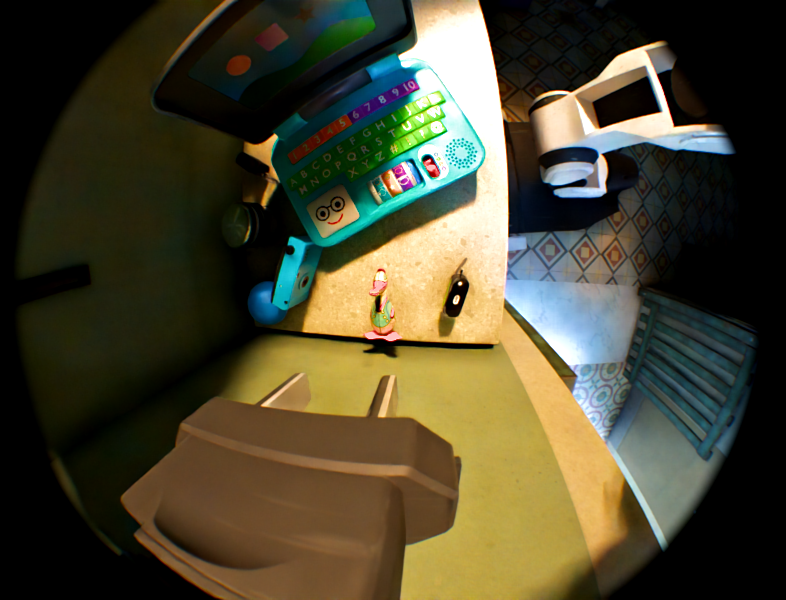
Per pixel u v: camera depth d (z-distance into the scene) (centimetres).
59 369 9.9
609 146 29.4
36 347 7.4
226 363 33.5
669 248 76.1
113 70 9.1
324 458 5.9
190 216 28.9
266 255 40.6
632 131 19.8
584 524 8.7
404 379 31.0
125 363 18.9
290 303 35.0
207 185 31.0
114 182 15.7
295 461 5.9
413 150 27.2
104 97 10.0
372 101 25.5
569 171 37.5
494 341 35.7
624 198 79.3
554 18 57.9
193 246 30.2
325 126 27.7
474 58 25.3
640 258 83.4
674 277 78.1
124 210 18.0
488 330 35.5
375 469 5.6
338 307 39.8
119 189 16.7
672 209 70.4
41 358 7.9
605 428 107.4
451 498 5.5
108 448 11.7
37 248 7.6
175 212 26.0
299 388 13.8
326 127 27.5
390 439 6.6
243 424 7.2
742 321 25.9
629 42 46.4
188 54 9.8
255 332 45.9
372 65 22.1
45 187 7.1
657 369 69.6
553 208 77.1
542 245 96.2
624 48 49.9
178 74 11.0
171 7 10.3
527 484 13.7
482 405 24.6
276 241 39.5
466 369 32.6
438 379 30.6
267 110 23.0
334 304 39.9
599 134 25.8
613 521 7.8
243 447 6.2
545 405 23.0
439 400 26.2
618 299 91.4
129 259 19.8
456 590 6.9
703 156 51.4
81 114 8.2
